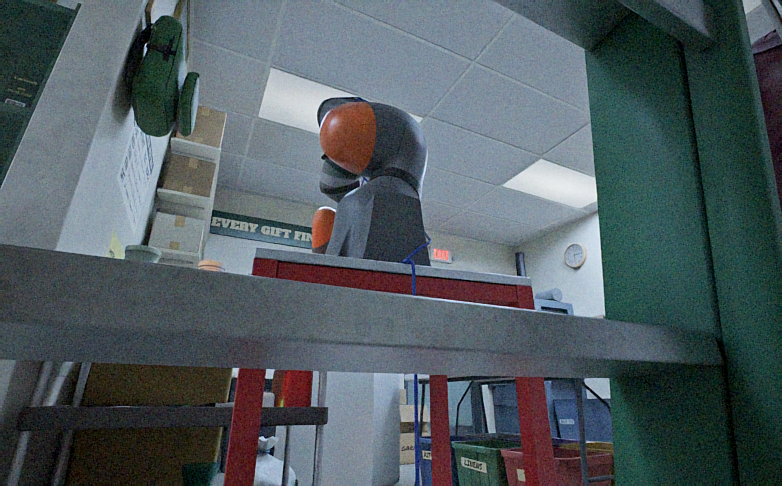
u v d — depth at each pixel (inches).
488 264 215.88
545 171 151.35
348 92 112.16
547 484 21.96
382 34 94.42
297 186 162.16
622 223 12.51
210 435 55.98
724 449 9.38
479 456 82.37
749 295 9.34
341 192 51.09
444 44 97.10
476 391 187.94
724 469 9.33
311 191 166.11
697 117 10.86
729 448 9.36
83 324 4.22
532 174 153.42
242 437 17.92
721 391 9.60
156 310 4.57
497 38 95.40
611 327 8.12
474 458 83.78
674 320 10.76
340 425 103.06
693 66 11.10
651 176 11.82
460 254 209.36
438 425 34.49
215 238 155.79
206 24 91.31
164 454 52.96
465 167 149.22
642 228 11.89
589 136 131.21
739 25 10.41
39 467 45.07
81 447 49.39
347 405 104.05
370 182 31.35
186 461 53.81
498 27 92.49
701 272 10.30
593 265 178.85
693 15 10.14
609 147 13.25
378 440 99.66
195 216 100.18
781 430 8.53
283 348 5.62
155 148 79.90
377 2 86.58
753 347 9.15
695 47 10.80
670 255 11.06
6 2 45.92
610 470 73.23
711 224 10.25
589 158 143.25
